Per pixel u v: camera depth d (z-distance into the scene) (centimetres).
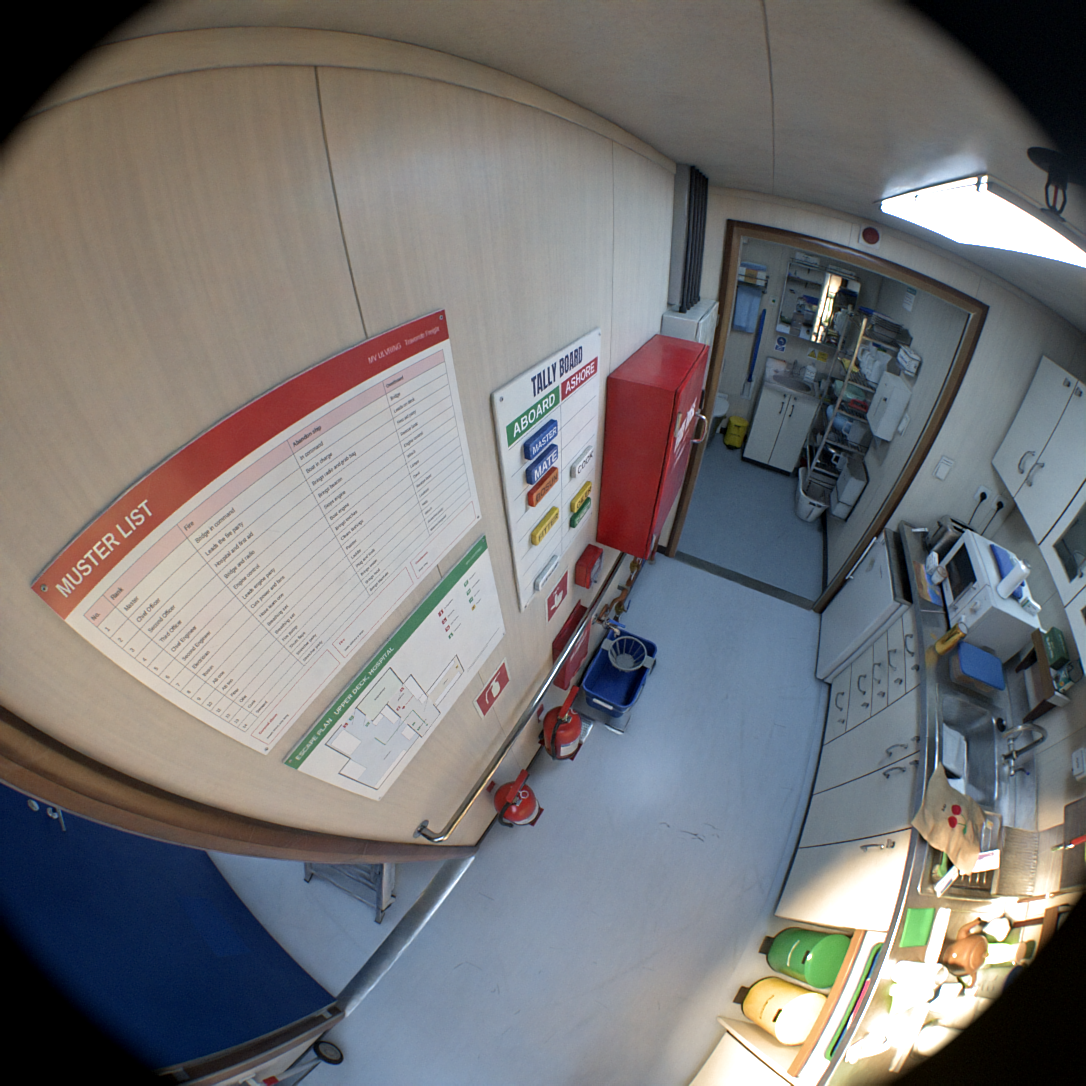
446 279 34.0
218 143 11.2
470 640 66.3
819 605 209.1
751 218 107.9
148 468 17.5
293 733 35.6
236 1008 42.5
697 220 93.9
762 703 178.6
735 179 83.0
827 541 246.3
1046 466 59.8
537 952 105.1
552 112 32.1
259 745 30.9
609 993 87.9
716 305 122.0
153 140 7.8
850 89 12.6
